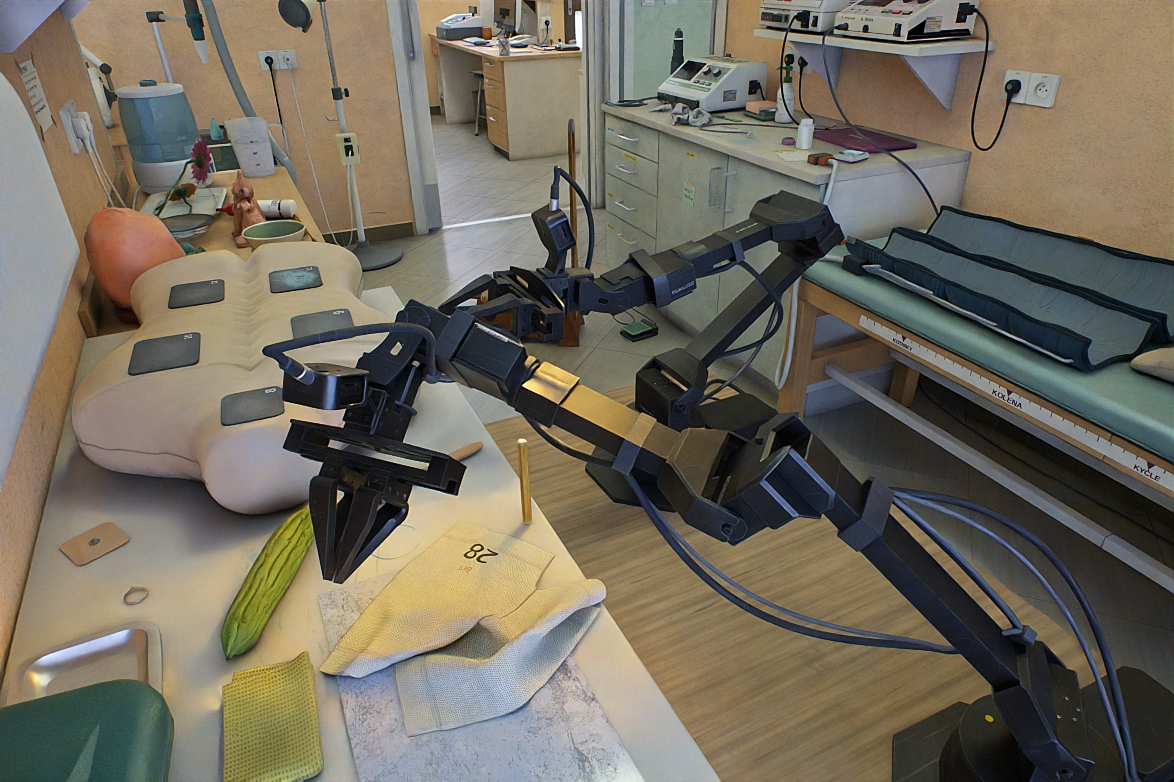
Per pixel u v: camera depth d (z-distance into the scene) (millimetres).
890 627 855
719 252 981
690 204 2801
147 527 786
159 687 593
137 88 1877
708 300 2840
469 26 6578
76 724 336
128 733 332
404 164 4141
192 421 781
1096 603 1832
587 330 3207
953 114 2386
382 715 583
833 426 2531
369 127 3981
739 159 2476
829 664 812
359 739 565
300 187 3968
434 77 7500
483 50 5869
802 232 997
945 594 578
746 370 2833
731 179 2540
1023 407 1610
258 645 648
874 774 703
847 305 2023
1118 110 1950
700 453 607
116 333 1199
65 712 341
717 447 620
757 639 843
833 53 2725
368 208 4163
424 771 542
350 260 1208
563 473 1118
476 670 586
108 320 1292
